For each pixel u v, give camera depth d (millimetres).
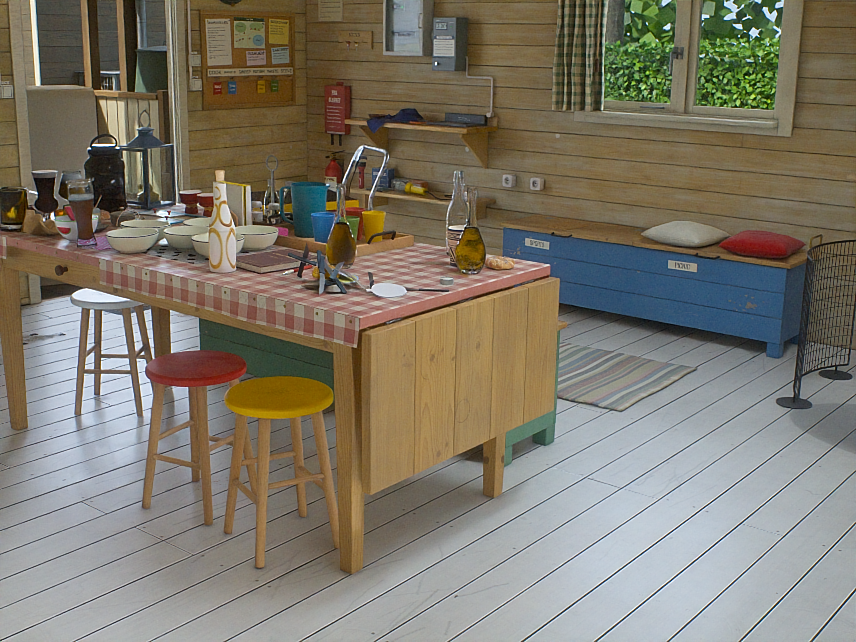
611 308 5459
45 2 9589
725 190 5376
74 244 3445
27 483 3459
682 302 5203
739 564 2995
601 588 2855
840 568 2976
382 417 2682
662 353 5015
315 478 2988
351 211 3512
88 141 6099
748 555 3048
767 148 5200
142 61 8457
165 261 3207
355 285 2934
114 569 2914
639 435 3970
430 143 6497
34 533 3114
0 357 4795
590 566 2974
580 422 4096
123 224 3493
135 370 4046
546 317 3211
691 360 4910
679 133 5474
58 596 2767
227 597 2781
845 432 4025
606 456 3765
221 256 3046
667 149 5532
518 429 3683
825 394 4461
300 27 6922
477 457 3740
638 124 5587
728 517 3292
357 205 5243
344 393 2780
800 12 4958
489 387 3035
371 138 6574
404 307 2731
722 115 5345
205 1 6301
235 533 3140
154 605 2734
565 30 5596
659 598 2807
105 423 4006
